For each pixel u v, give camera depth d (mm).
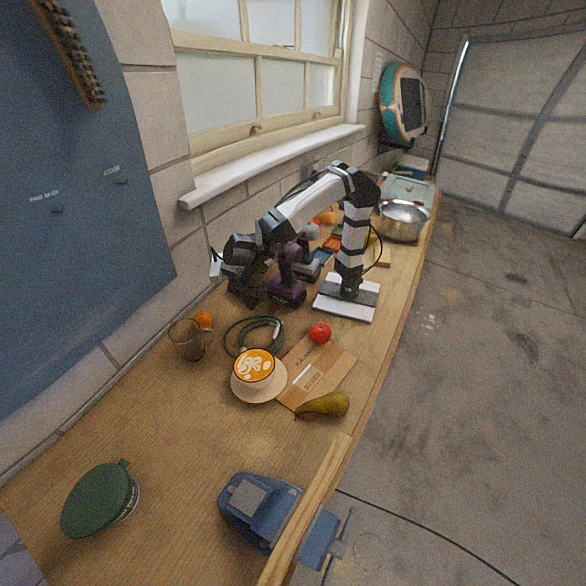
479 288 2389
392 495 1176
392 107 1669
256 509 418
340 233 1276
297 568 948
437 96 3233
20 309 408
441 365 1773
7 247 369
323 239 1240
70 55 334
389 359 779
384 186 1649
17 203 362
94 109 407
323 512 388
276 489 441
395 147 2246
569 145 2847
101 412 610
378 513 1112
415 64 2670
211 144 850
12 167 346
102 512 398
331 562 382
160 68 492
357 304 925
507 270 2633
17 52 323
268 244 642
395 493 1183
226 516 456
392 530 1051
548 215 3393
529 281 2507
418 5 2009
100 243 519
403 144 2103
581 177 2962
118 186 510
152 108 514
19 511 454
